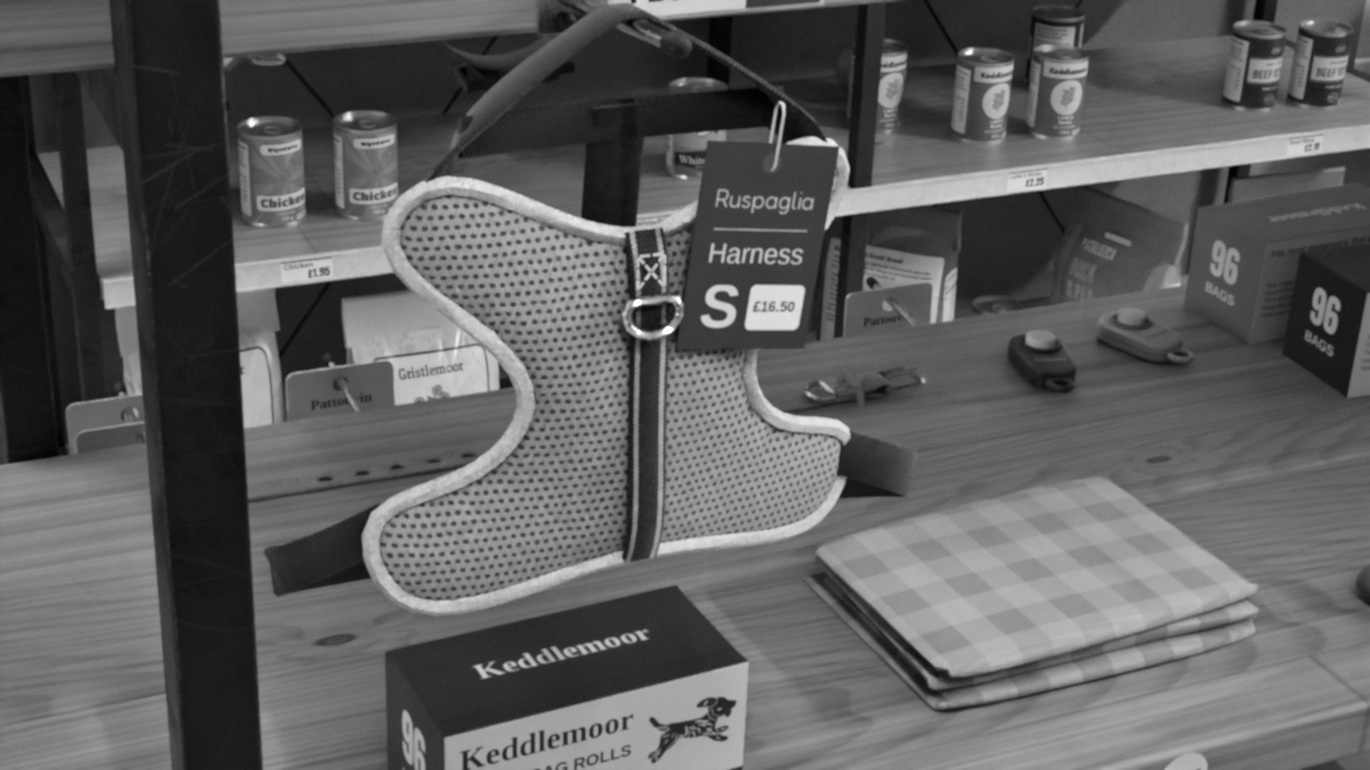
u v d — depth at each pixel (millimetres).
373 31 613
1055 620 929
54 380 2736
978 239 3316
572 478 620
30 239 1035
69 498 1045
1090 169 2754
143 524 1025
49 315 2697
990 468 1112
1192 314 1307
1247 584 969
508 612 966
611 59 2928
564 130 600
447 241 582
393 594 617
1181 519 1070
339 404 1207
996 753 882
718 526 653
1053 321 1289
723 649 824
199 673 648
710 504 647
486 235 585
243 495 629
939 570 965
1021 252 3361
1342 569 1031
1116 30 3258
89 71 635
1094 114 2915
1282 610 994
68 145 2194
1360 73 3141
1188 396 1201
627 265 602
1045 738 893
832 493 682
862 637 955
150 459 631
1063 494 1037
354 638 941
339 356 2945
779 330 626
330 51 2758
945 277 2929
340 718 886
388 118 2456
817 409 1167
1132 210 2955
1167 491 1098
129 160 587
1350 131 2911
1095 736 896
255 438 1110
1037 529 1003
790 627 964
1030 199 3325
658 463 625
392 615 960
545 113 595
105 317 2782
